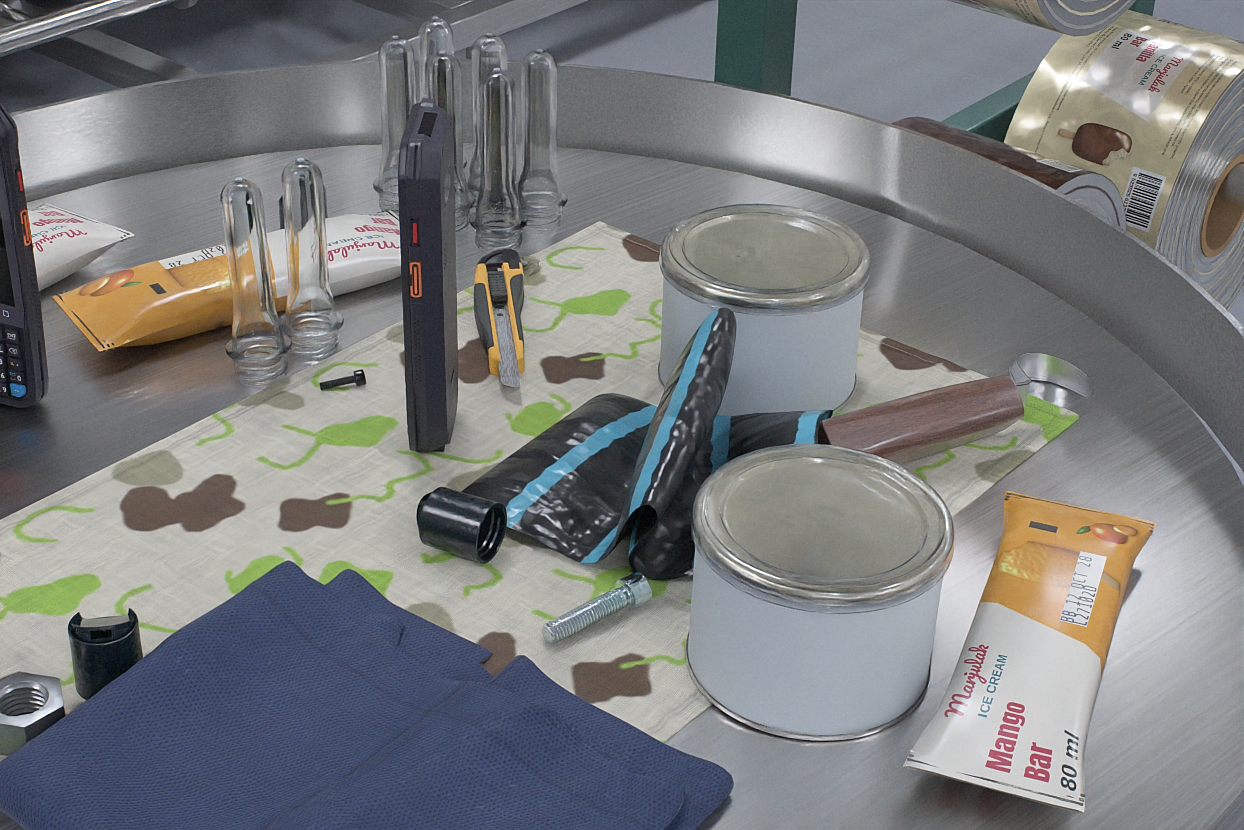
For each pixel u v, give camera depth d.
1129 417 1.002
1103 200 1.479
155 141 1.222
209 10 3.654
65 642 0.831
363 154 1.247
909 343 1.061
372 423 0.980
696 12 3.704
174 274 1.053
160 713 0.774
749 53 1.358
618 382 1.018
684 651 0.834
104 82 3.360
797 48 3.563
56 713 0.771
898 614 0.766
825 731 0.788
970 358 1.049
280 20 3.620
